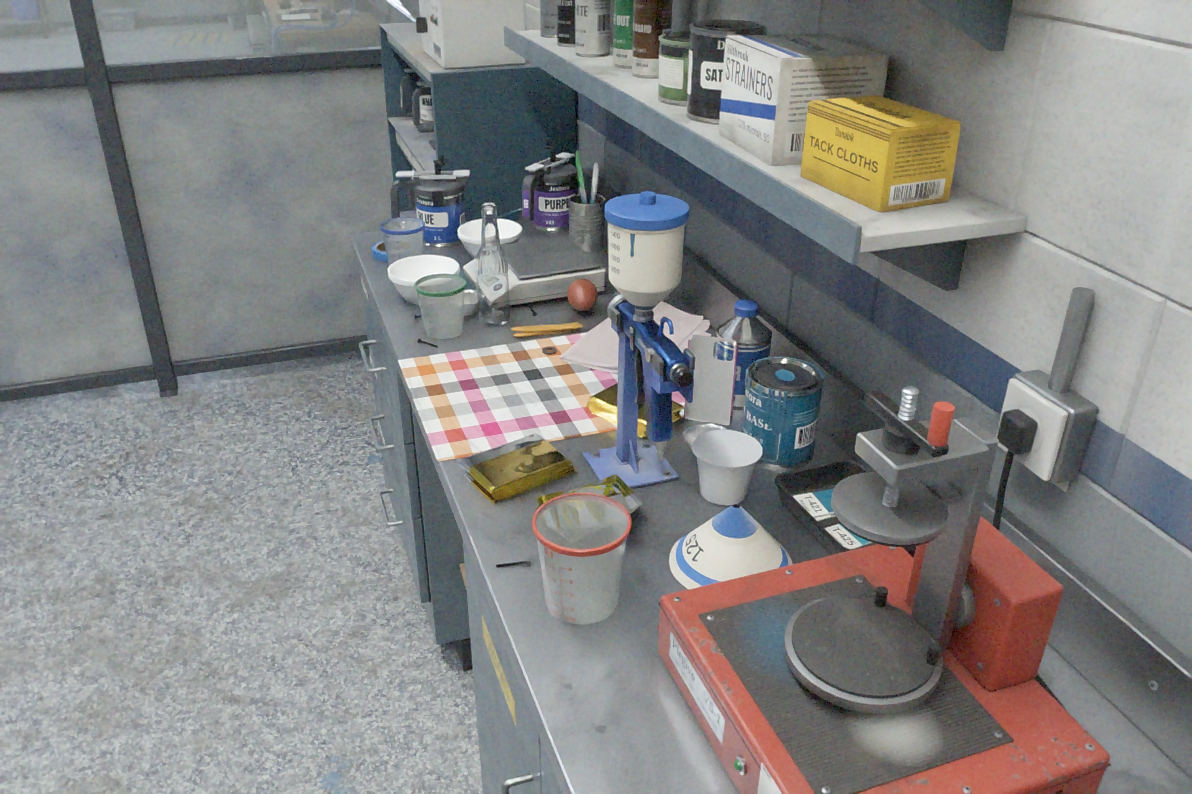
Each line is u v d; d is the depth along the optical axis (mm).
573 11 1934
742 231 1706
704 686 964
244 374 3593
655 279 1198
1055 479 1039
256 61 3068
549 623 1133
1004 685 928
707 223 1836
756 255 1672
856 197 1094
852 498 861
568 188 2270
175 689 2235
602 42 1861
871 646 931
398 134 3060
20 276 3143
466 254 2171
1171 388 922
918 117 1071
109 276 3239
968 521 869
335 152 3303
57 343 3282
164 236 3240
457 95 2321
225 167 3205
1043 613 893
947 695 922
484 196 2461
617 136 2208
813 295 1517
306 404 3401
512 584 1193
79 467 3041
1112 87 930
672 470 1405
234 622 2434
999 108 1076
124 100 3010
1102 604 1018
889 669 905
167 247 3260
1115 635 1008
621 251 1191
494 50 2330
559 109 2421
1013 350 1118
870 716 899
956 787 832
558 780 971
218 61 3031
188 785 2002
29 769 2030
